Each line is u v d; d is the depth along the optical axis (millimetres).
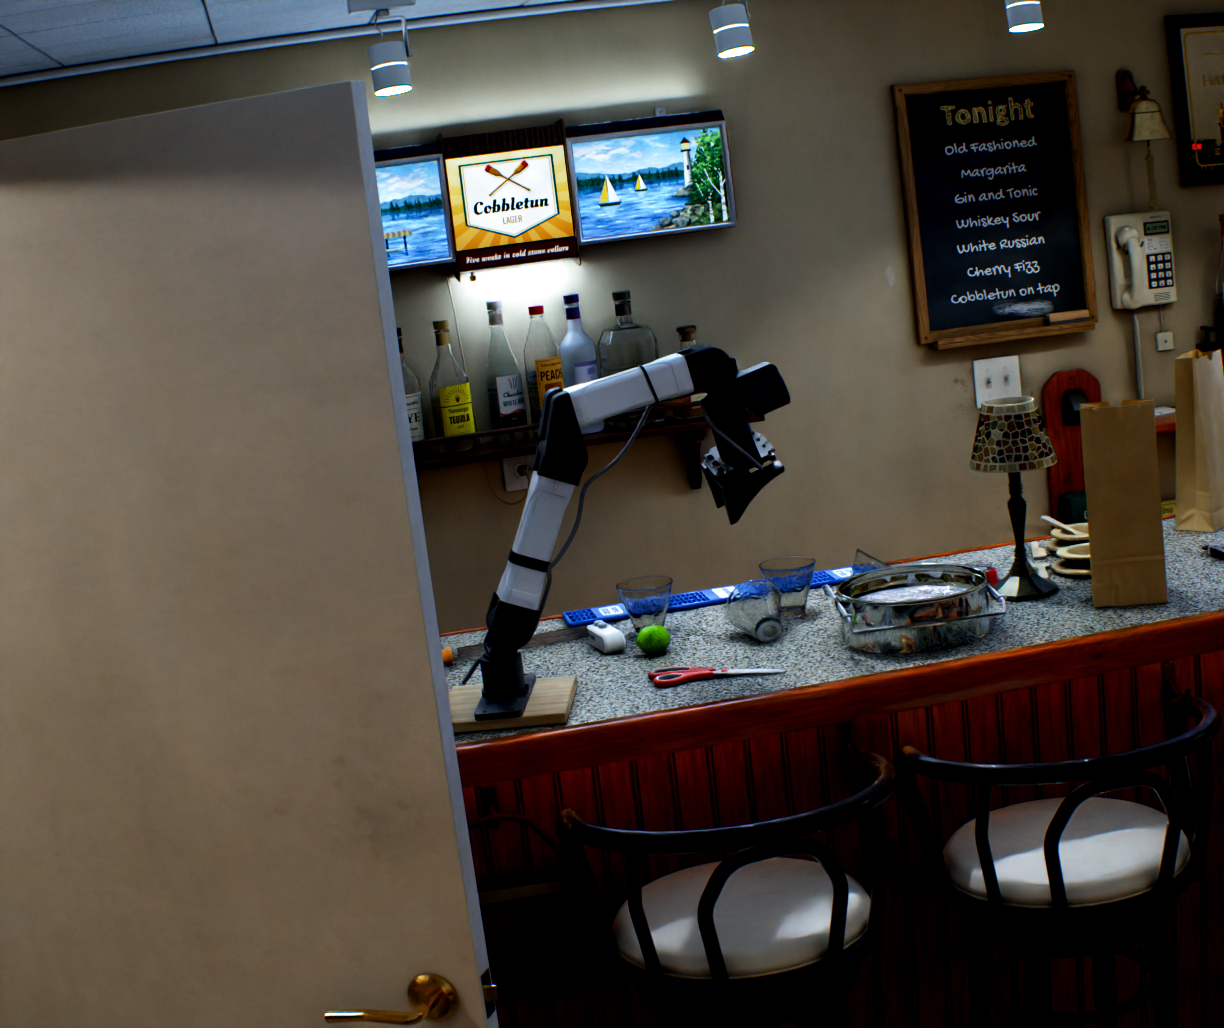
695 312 4248
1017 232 4344
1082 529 3417
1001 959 2857
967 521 4455
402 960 2175
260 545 2105
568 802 2895
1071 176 4345
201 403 2088
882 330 4335
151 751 2215
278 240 2015
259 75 3981
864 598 3036
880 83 4233
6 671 2255
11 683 2257
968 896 2643
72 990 2342
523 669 2814
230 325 2055
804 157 4231
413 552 2050
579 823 2520
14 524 2202
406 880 2148
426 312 4138
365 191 1974
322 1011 2227
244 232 2025
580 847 2643
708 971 2481
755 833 2382
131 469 2135
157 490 2130
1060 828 2486
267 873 2204
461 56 4054
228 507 2107
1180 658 3047
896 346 4348
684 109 4163
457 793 2124
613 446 4267
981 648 2842
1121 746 3055
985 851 2550
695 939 2529
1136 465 2929
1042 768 2471
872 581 3063
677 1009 2553
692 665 2948
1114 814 2756
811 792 2966
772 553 4380
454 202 4018
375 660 2094
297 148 1984
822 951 2498
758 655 2958
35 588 2213
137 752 2221
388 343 2013
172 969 2282
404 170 3981
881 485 4400
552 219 4062
